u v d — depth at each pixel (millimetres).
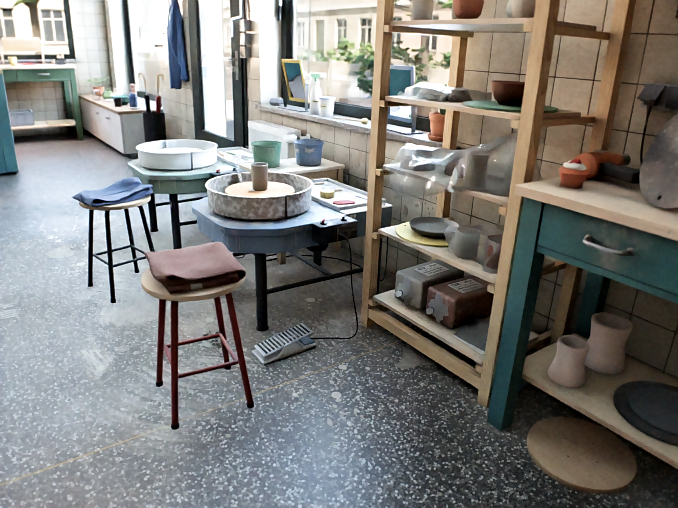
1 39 6116
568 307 1903
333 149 3074
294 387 1865
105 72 6972
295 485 1441
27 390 1785
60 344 2072
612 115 1668
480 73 2123
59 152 5729
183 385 1853
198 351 2064
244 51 3646
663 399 1495
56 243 3117
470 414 1751
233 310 1636
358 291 2625
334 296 2564
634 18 1598
